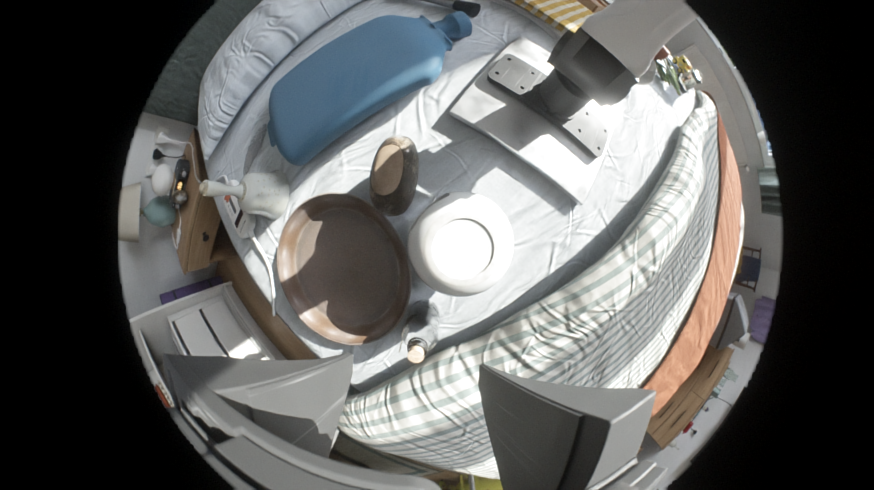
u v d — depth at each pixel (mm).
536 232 260
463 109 231
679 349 215
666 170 214
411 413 198
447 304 265
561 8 182
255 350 734
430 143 248
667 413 429
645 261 157
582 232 261
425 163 250
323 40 219
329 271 252
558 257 263
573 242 262
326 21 193
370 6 213
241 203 180
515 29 227
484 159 251
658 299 206
